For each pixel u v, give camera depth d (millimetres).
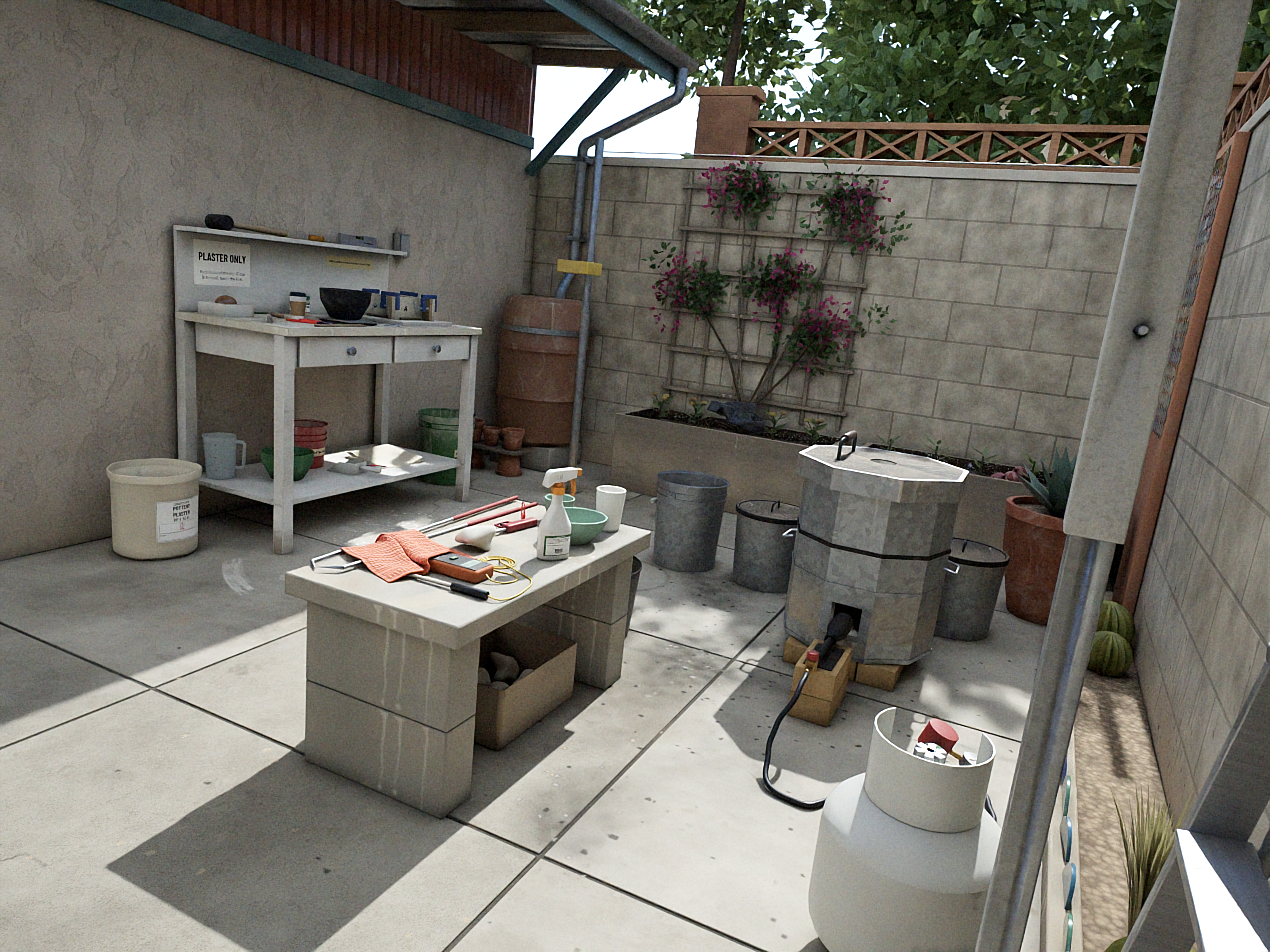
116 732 1962
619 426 4734
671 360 5081
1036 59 6052
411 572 1847
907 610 2589
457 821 1776
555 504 2045
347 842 1672
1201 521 2298
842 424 4707
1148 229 460
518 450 4830
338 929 1454
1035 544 3212
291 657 2411
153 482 2946
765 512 3358
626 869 1677
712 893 1634
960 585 3003
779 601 3262
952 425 4456
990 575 2993
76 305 2957
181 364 3298
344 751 1865
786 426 4849
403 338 3593
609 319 5234
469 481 4209
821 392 4730
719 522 3512
